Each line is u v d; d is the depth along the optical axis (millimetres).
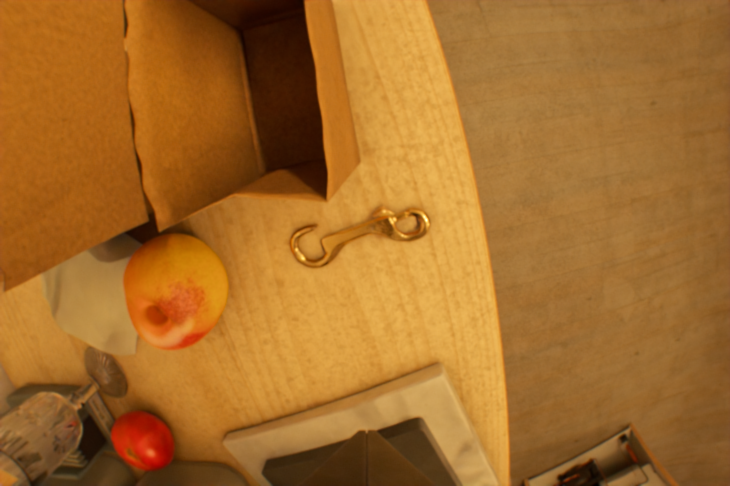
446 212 253
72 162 97
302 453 297
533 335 1231
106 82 112
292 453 302
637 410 1285
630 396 1268
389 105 238
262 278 279
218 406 318
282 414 312
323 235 266
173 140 159
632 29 905
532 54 990
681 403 1259
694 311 1139
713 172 991
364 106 240
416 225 258
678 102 947
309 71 236
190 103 174
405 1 217
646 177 1040
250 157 242
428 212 255
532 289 1189
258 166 253
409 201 254
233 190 213
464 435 281
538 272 1172
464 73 1034
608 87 980
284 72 238
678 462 1353
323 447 294
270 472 293
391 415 281
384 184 252
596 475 1281
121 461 372
